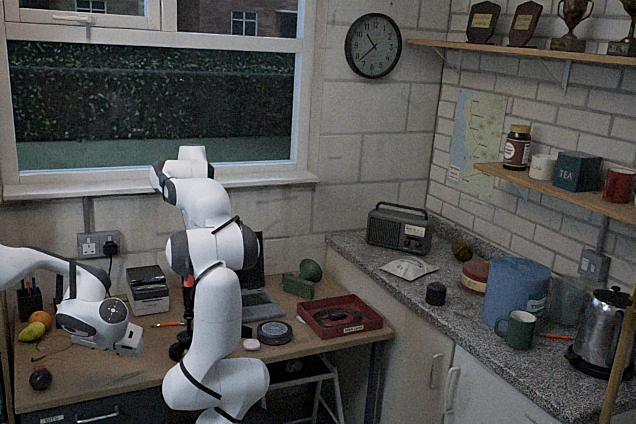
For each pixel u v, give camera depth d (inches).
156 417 72.19
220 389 54.43
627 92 73.38
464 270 85.14
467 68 99.17
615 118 75.04
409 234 96.29
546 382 63.42
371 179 105.31
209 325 52.10
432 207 110.69
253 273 93.29
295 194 99.40
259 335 79.30
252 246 54.72
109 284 63.11
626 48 66.17
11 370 79.74
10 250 55.92
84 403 67.39
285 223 100.26
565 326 76.26
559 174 76.39
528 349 69.94
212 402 54.48
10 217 80.71
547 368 66.16
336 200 103.38
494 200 95.82
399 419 87.47
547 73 84.10
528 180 79.45
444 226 106.05
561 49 74.26
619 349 55.81
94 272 61.83
